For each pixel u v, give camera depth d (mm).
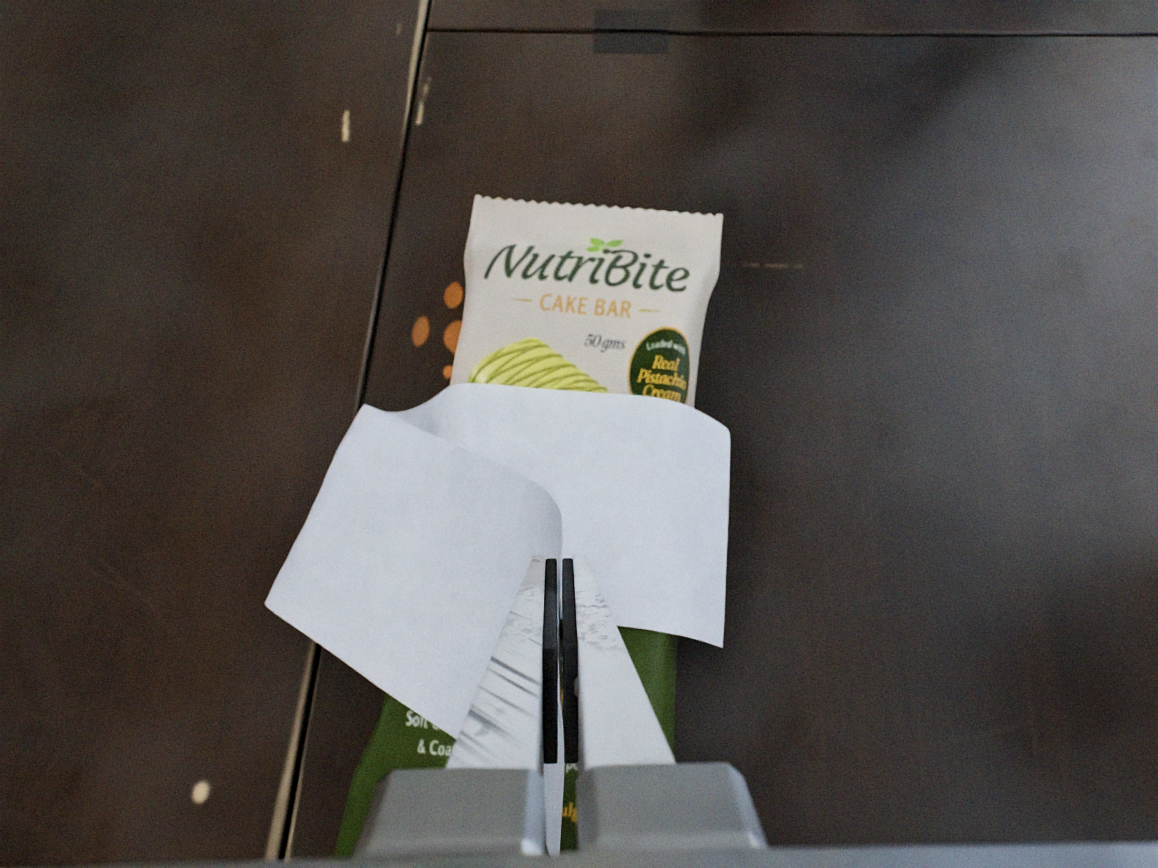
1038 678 197
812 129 269
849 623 204
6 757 196
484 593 171
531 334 209
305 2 299
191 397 234
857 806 187
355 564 194
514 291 215
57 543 217
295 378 236
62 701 201
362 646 184
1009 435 223
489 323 212
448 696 170
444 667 172
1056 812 186
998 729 193
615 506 189
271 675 202
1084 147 262
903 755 191
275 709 199
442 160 268
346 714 198
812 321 239
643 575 182
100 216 261
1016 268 245
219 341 241
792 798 188
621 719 85
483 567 174
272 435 229
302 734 198
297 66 286
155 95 282
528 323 210
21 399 235
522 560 162
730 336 238
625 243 229
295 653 204
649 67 282
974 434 223
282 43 291
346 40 291
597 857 53
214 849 187
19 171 270
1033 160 261
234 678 202
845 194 258
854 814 186
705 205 257
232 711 199
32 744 197
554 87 279
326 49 289
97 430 231
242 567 213
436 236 255
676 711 196
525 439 198
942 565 209
